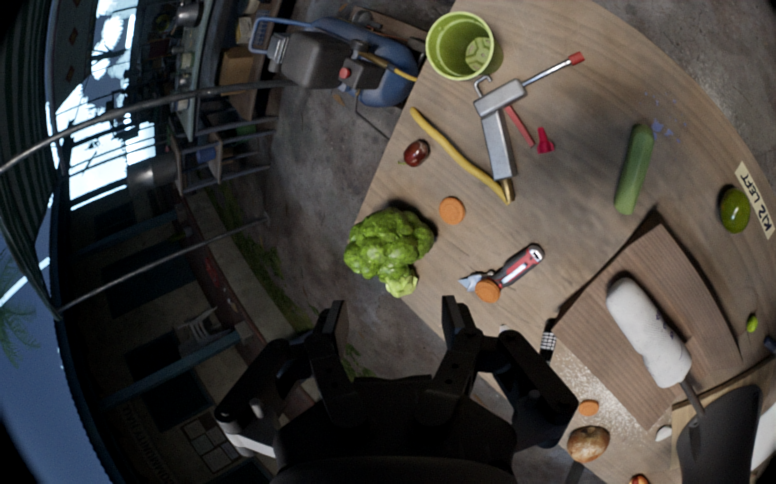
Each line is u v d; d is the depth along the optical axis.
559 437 0.083
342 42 0.813
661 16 0.517
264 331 3.027
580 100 0.316
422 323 1.831
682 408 0.261
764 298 0.147
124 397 1.693
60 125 8.763
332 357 0.116
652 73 0.231
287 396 0.122
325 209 2.079
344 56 0.833
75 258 2.215
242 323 3.015
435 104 0.458
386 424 0.088
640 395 0.309
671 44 0.547
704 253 0.241
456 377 0.101
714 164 0.204
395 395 0.102
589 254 0.374
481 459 0.069
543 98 0.349
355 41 0.762
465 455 0.072
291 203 2.353
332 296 2.395
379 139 1.588
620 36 0.240
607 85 0.283
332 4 1.457
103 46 10.481
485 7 0.342
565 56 0.305
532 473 1.623
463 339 0.131
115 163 11.940
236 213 3.265
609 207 0.336
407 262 0.473
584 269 0.385
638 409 0.304
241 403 0.091
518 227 0.438
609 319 0.355
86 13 2.209
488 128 0.394
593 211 0.354
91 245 2.483
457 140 0.457
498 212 0.453
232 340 2.858
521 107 0.375
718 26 0.320
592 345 0.358
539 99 0.354
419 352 1.942
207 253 3.366
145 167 1.483
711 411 0.196
